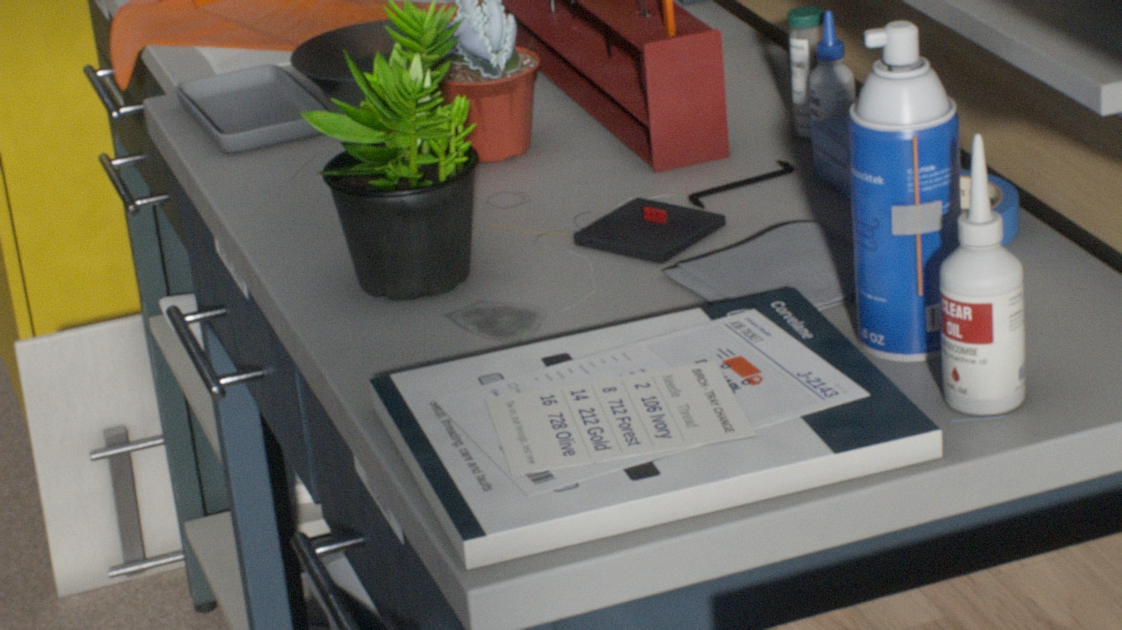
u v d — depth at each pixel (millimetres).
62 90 3161
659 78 1858
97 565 3209
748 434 1453
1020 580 1322
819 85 1858
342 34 2153
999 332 1467
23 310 3250
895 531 1459
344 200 1689
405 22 1707
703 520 1409
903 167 1511
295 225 1855
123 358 3040
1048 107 1658
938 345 1562
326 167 1717
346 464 1682
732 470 1420
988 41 1512
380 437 1535
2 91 3137
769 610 1450
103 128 3197
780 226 1743
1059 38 1472
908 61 1508
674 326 1593
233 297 1986
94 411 3070
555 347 1581
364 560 1696
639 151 1912
